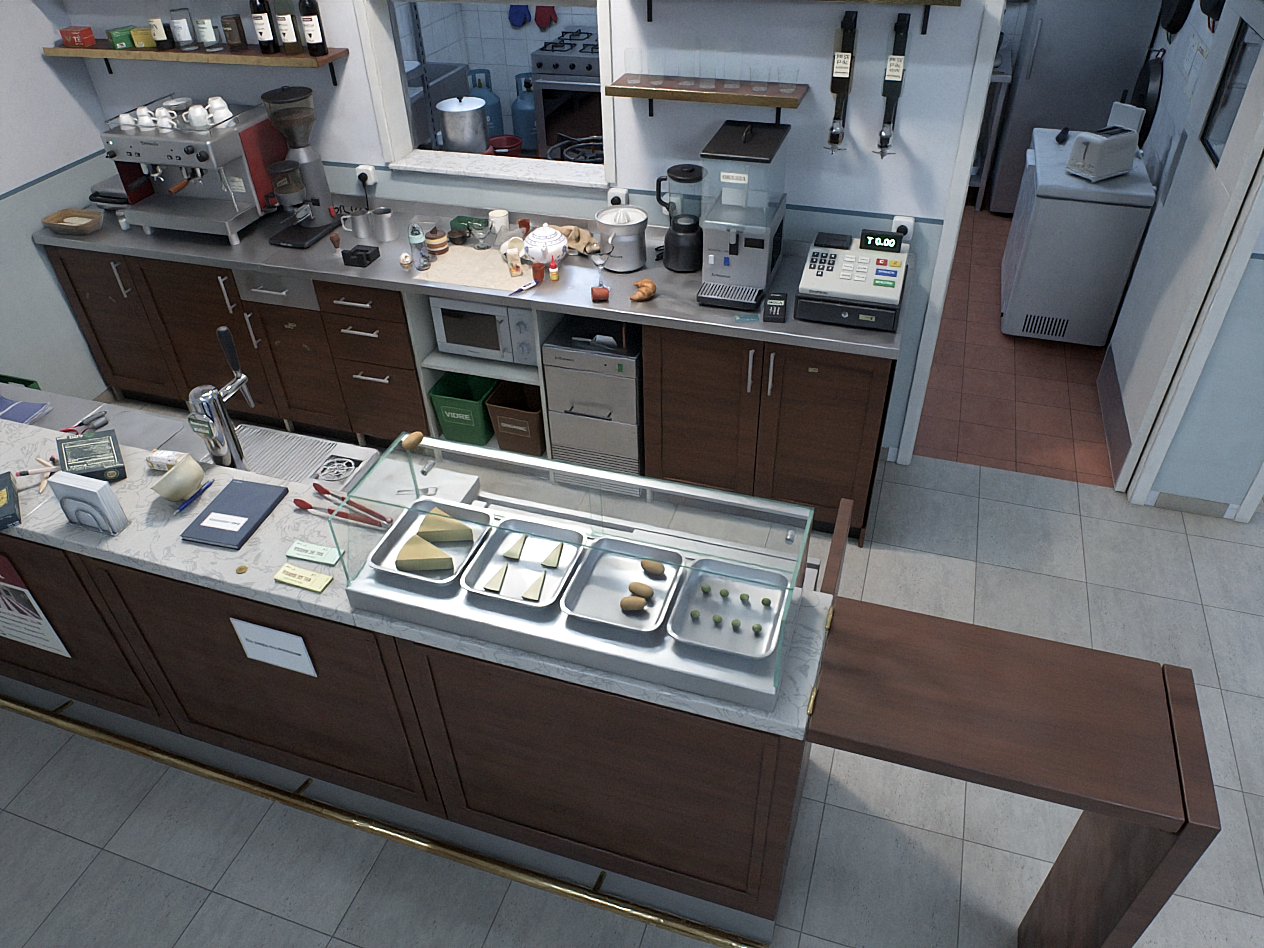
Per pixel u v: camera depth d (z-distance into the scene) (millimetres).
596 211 3641
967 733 1541
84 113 4046
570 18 6754
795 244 3437
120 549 1978
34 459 2257
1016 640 1700
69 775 2781
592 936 2355
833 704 1598
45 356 4085
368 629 1821
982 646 1691
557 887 2275
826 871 2476
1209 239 3054
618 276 3370
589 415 3486
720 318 3091
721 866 2148
